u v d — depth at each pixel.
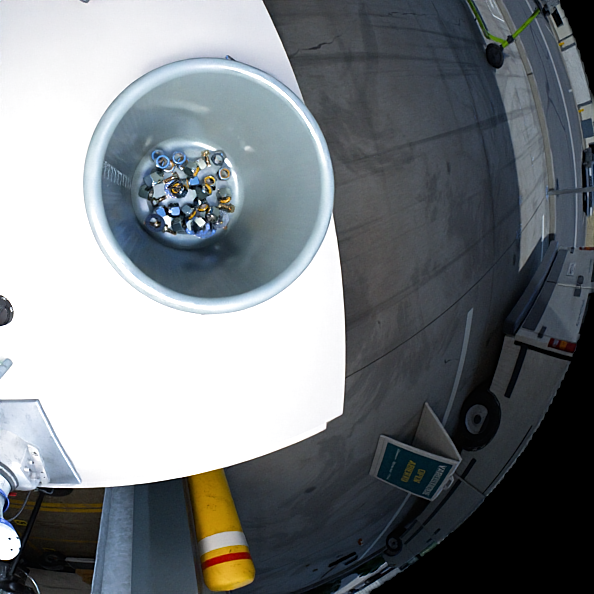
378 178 1.417
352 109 1.430
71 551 1.313
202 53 0.626
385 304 1.393
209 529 0.631
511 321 0.980
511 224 1.401
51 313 0.609
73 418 0.600
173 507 0.739
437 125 1.429
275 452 1.362
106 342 0.607
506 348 0.943
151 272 0.373
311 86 1.434
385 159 1.421
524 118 1.440
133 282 0.343
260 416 0.599
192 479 0.970
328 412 0.597
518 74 1.461
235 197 0.614
